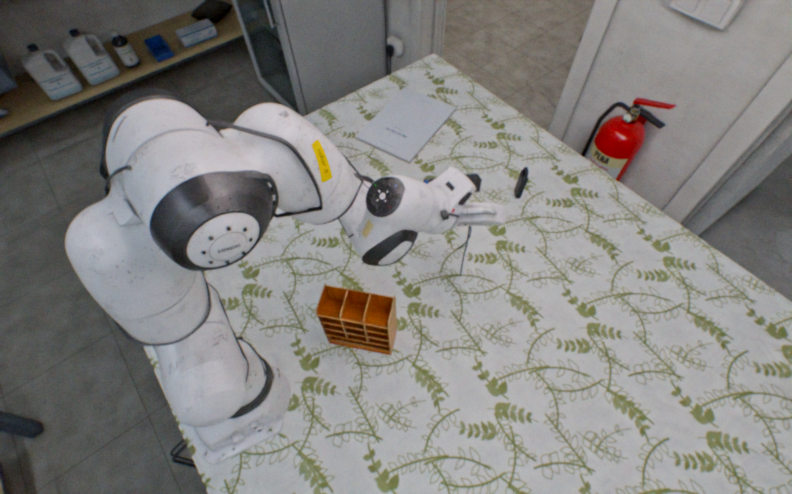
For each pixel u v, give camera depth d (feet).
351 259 3.696
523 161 4.270
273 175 1.476
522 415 2.950
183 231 1.181
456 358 3.186
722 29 3.679
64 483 5.107
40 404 5.631
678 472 2.731
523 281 3.525
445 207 2.479
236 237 1.271
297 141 1.486
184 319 1.686
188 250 1.226
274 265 3.687
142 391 5.683
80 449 5.310
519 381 3.078
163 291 1.510
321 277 3.606
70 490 5.064
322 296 2.867
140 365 5.881
